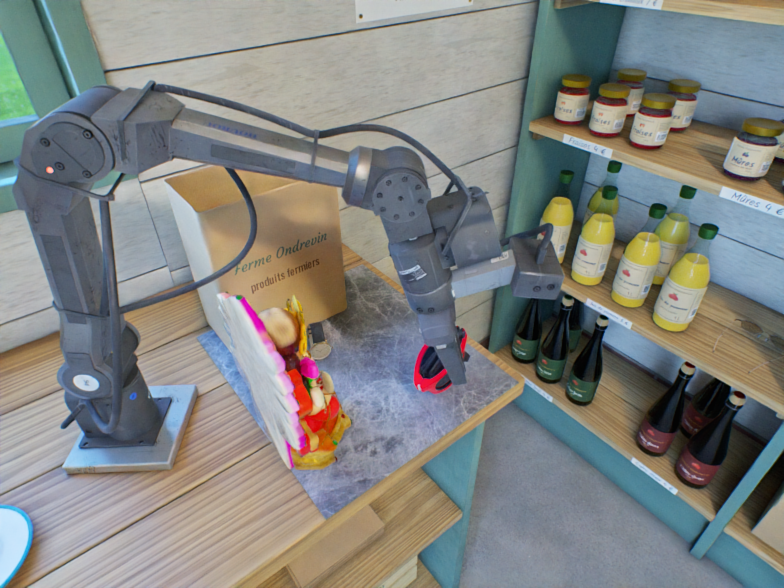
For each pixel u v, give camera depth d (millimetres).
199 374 772
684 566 1402
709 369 1164
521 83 1289
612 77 1415
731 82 1198
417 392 736
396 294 920
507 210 1524
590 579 1377
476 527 1494
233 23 800
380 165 458
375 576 917
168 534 577
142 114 418
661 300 1231
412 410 710
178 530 581
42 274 801
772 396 1085
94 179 429
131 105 421
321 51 914
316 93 947
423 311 551
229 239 678
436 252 511
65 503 608
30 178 433
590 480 1610
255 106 886
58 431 692
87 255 508
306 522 586
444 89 1139
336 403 634
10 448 671
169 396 718
